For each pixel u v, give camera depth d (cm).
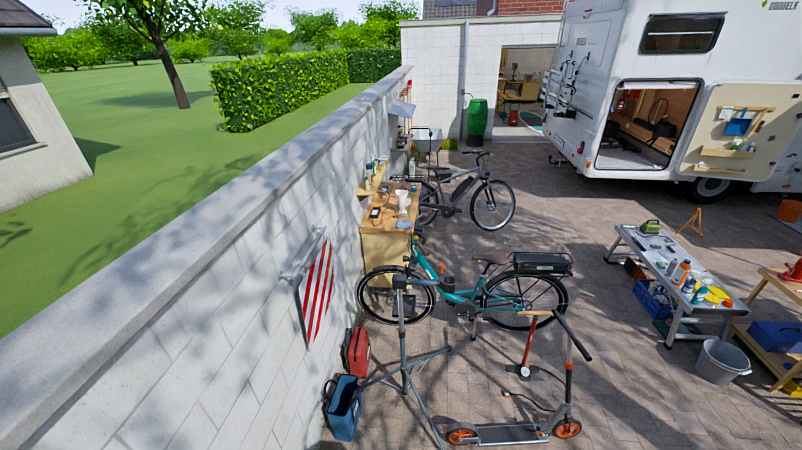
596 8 434.3
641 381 245.5
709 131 408.0
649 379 246.6
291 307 167.6
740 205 479.8
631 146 525.2
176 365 93.8
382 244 307.5
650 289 307.5
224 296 114.5
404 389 237.8
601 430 216.4
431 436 217.7
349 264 274.3
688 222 443.3
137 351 81.2
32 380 61.7
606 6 407.0
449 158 710.7
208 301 106.5
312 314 178.0
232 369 120.0
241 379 125.8
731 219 446.0
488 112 779.5
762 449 201.4
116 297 82.1
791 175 433.7
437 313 315.0
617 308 311.4
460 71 740.1
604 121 428.5
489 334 290.5
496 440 206.0
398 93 538.3
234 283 120.0
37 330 73.0
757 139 393.4
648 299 312.7
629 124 556.6
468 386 248.1
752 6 347.7
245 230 125.9
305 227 182.3
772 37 359.4
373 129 353.0
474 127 748.3
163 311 88.8
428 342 285.4
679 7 356.6
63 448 64.8
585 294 329.8
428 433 219.4
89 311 78.0
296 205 170.1
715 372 234.7
